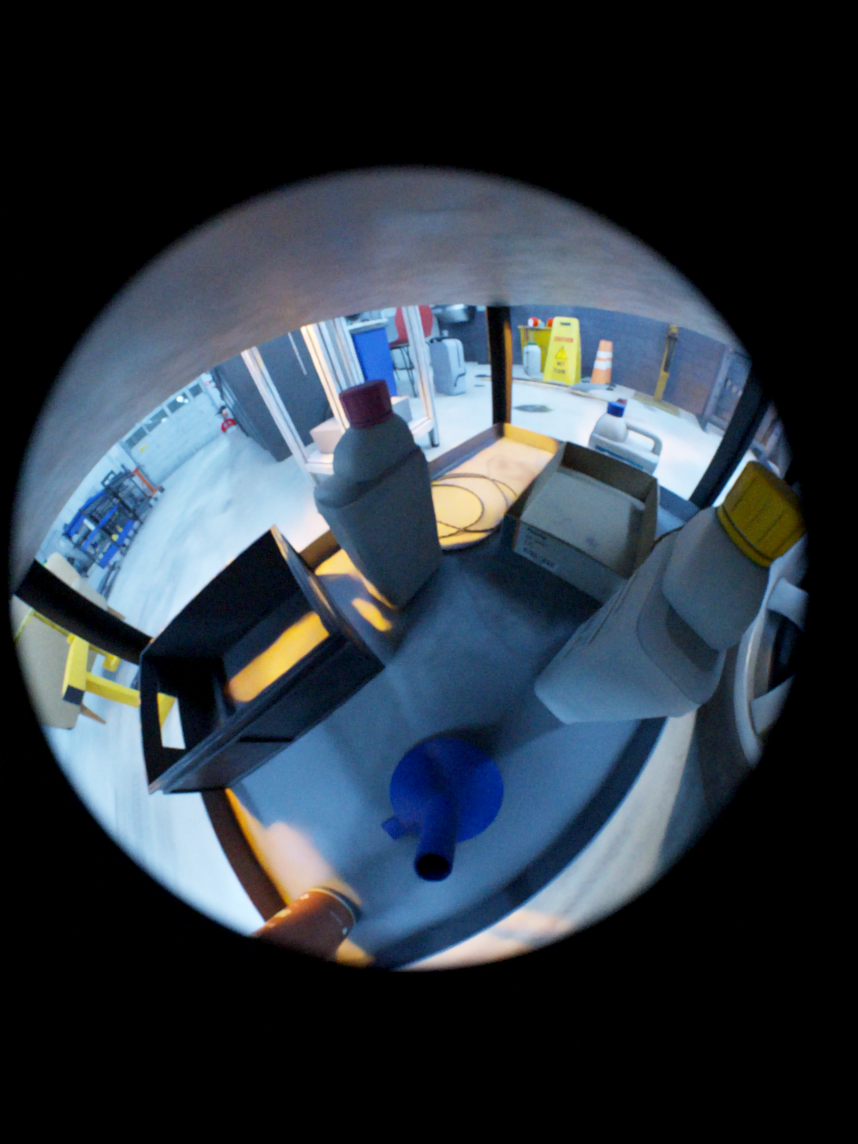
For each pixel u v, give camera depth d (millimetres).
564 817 113
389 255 57
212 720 227
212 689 258
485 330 2102
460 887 90
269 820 147
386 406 146
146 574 1049
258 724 148
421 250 55
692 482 526
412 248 52
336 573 350
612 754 133
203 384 4437
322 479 991
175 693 204
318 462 795
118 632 170
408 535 223
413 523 220
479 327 2117
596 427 400
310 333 336
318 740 208
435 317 2326
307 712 191
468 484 414
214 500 1341
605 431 384
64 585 93
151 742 121
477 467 444
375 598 308
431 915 70
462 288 140
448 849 59
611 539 272
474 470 439
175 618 210
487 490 393
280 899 76
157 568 1027
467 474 435
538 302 197
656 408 1034
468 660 235
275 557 283
